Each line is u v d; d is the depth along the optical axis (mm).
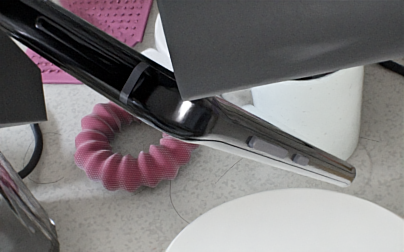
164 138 474
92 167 473
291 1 51
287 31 52
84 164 479
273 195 368
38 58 567
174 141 470
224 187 471
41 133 520
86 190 488
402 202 442
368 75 506
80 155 479
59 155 510
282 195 367
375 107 488
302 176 466
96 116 494
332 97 401
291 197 365
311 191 365
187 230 364
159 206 471
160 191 478
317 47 53
